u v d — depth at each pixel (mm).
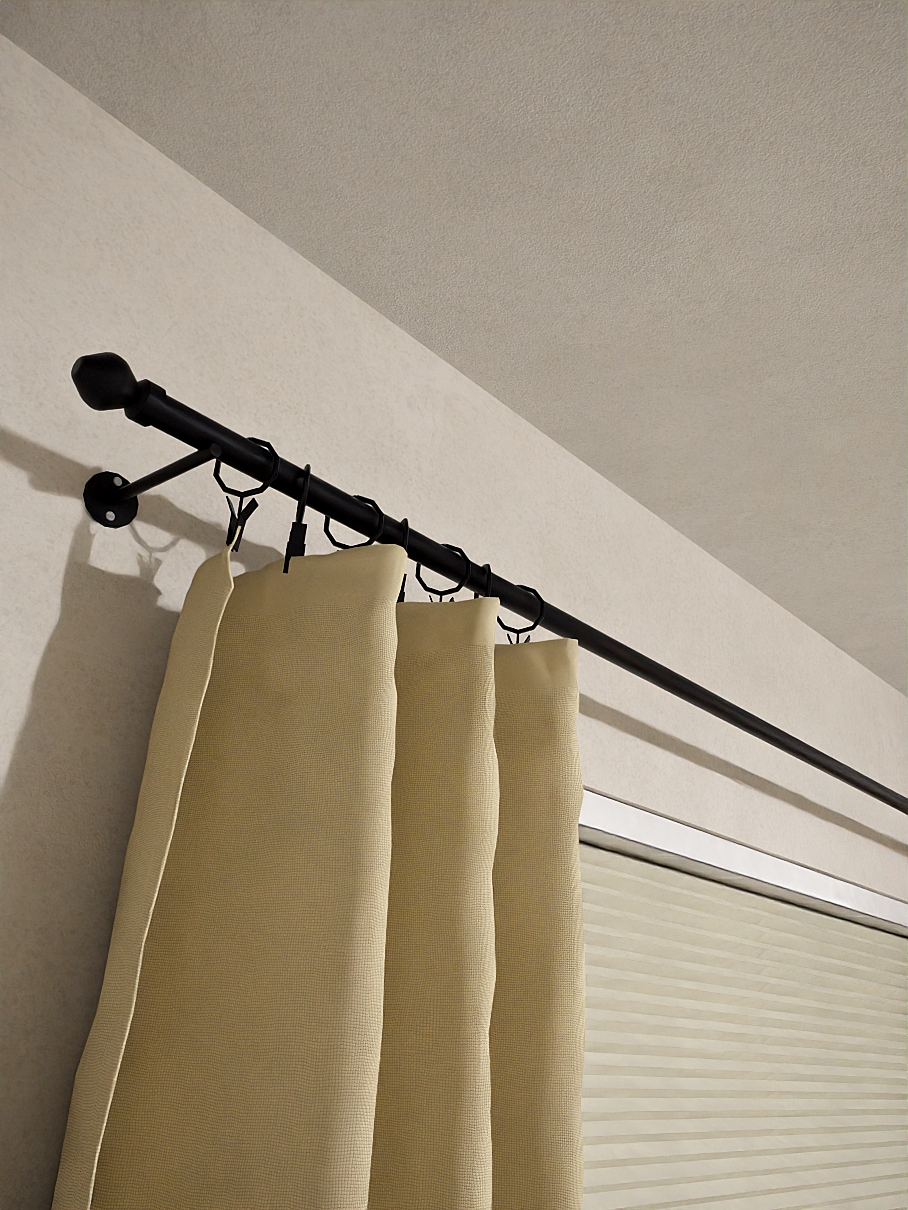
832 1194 1272
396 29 631
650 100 666
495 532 944
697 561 1246
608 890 1052
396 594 580
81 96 691
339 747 548
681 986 1102
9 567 584
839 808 1419
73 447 631
